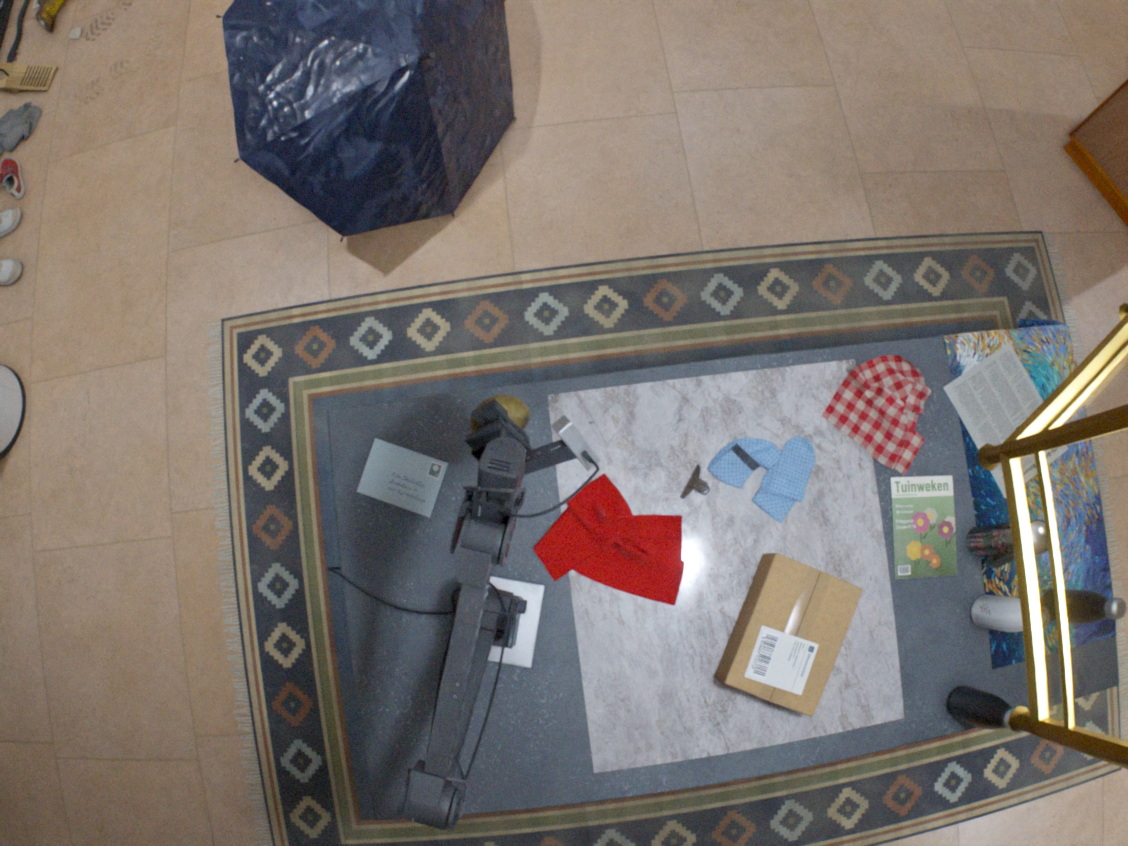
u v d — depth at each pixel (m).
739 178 2.488
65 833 2.183
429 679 1.516
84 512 2.338
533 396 1.592
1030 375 1.599
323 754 2.233
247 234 2.466
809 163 2.497
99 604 2.296
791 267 2.439
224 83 2.553
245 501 2.339
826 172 2.493
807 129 2.516
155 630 2.287
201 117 2.533
